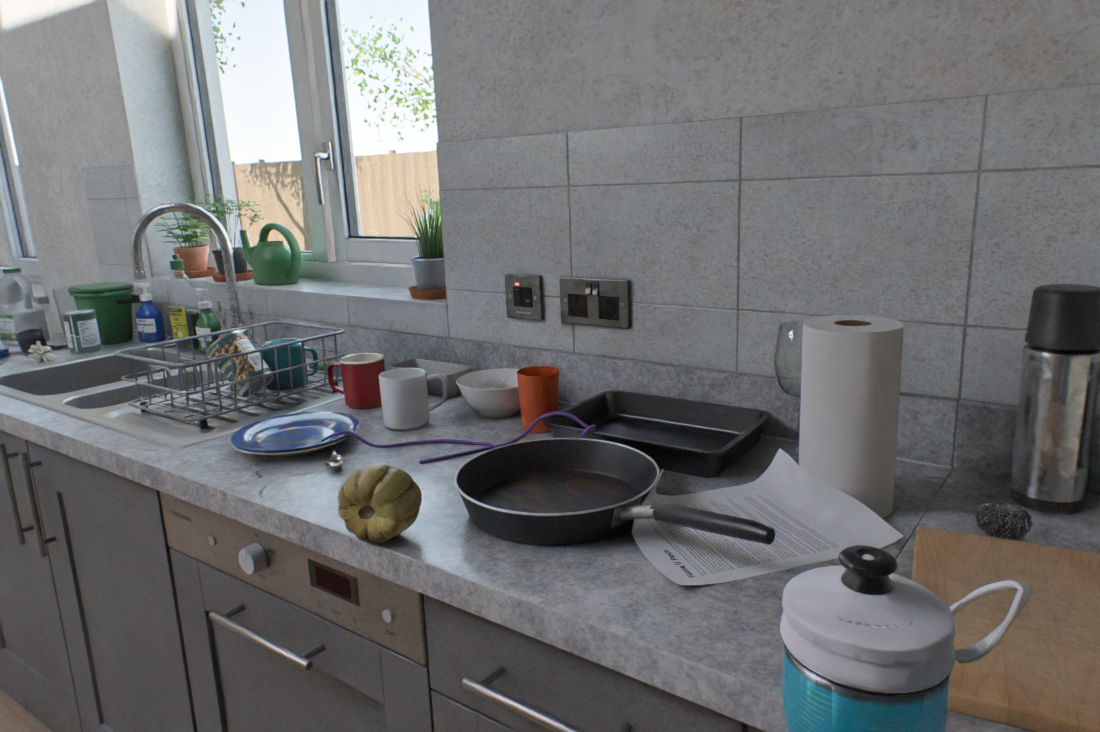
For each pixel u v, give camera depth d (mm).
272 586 1118
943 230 1038
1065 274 970
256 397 1525
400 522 902
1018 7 950
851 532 901
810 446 947
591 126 1331
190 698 1360
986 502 972
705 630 724
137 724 1539
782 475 1024
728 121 1180
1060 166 950
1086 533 885
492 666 871
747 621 736
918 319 1079
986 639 352
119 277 2434
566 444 1117
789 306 1182
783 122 1132
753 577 814
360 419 1415
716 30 1170
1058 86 942
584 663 786
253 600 1163
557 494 1032
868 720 338
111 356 2070
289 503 1053
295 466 1191
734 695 660
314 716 1141
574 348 1443
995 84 978
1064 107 937
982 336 1037
